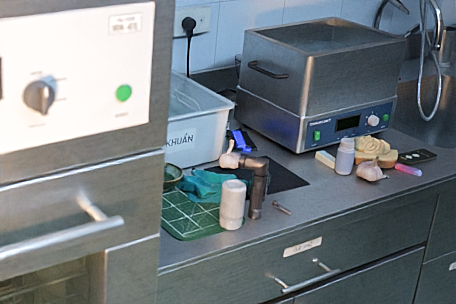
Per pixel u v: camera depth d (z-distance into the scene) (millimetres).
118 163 994
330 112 1700
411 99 2279
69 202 975
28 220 952
